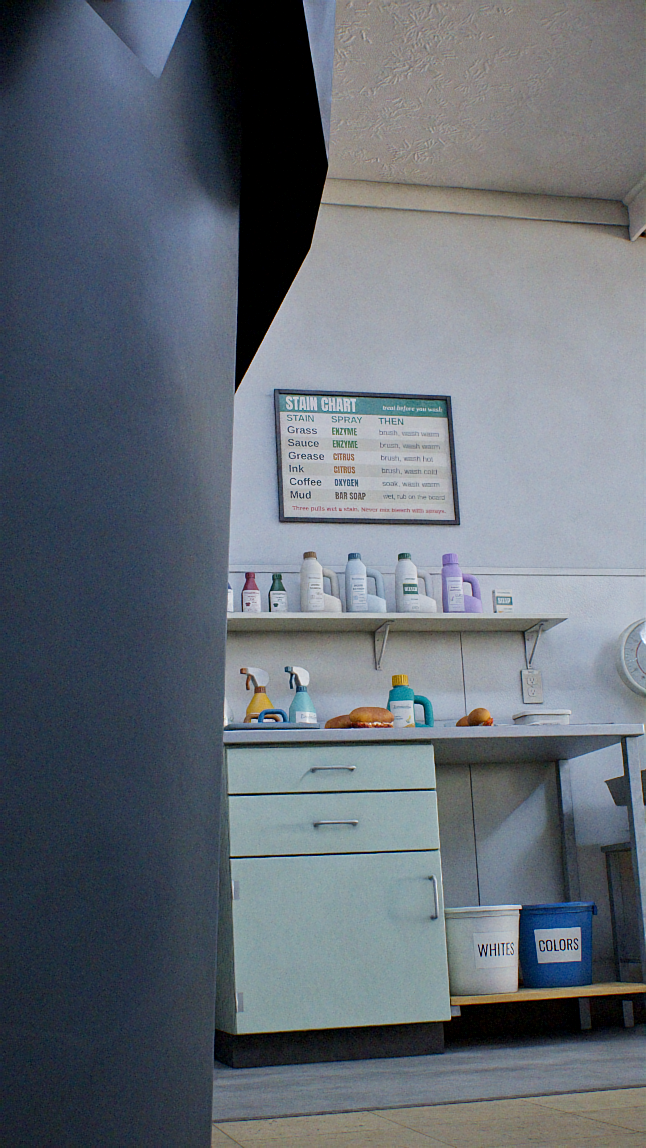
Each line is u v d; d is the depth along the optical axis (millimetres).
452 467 4979
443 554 4904
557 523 5032
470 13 4250
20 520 72
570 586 4983
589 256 5338
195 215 89
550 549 5001
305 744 4029
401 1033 3949
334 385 4967
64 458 75
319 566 4646
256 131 141
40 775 71
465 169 5141
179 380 86
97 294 78
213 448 90
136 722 78
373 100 4681
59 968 70
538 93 4685
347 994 3864
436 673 4791
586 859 4750
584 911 4310
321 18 97
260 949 3842
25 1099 68
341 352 5005
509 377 5132
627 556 5063
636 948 4713
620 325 5294
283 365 4942
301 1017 3821
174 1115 80
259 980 3821
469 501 4975
